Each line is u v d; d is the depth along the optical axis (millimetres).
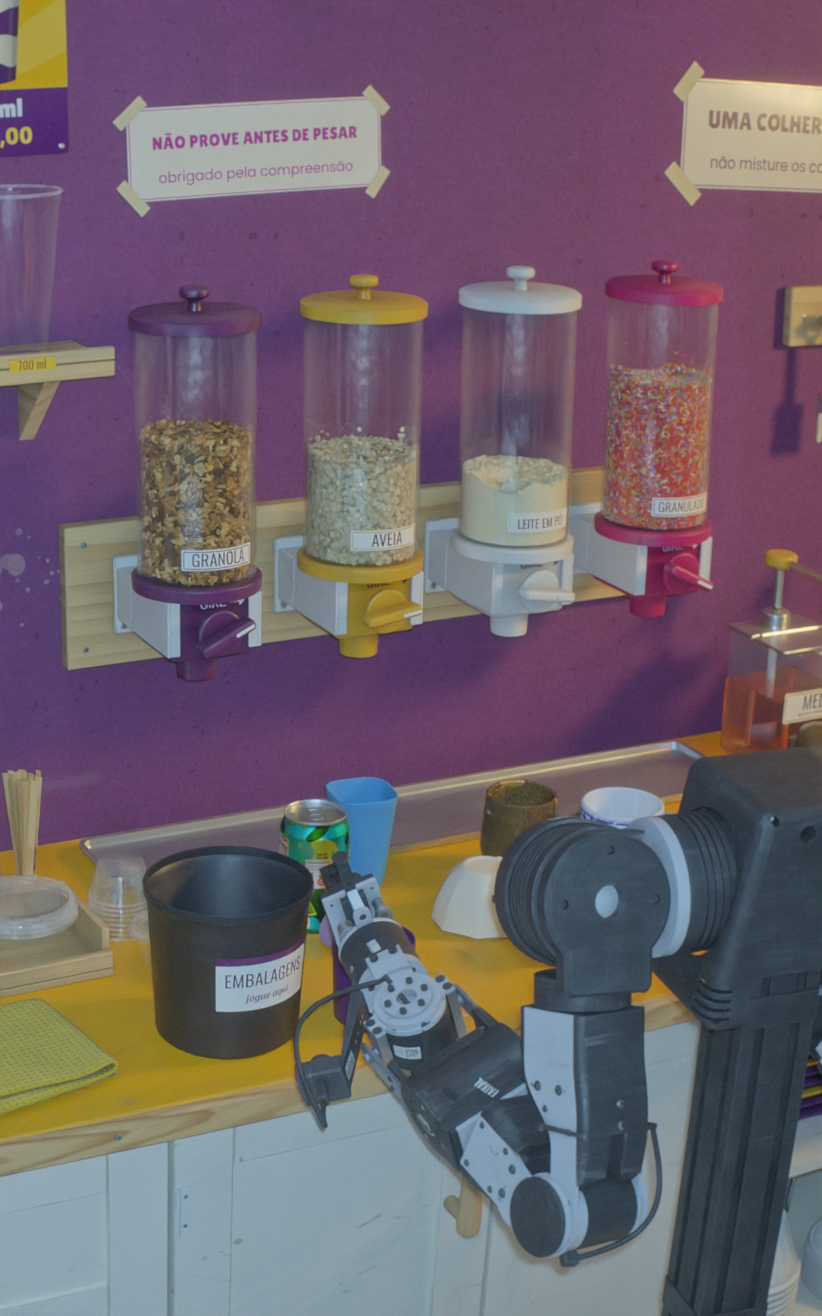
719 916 1392
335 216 2089
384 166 2086
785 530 2411
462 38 2063
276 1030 1775
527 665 2354
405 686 2310
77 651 2144
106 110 1974
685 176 2200
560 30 2094
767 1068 1472
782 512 2400
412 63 2056
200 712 2238
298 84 2026
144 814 2259
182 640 2022
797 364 2335
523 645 2343
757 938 1391
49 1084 1726
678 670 2428
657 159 2183
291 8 1995
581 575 2312
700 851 1393
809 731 2233
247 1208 1812
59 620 2148
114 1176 1746
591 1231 1403
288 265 2091
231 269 2073
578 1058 1386
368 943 1638
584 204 2174
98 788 2230
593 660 2382
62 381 2059
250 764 2280
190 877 1843
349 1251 1869
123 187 2006
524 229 2162
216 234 2055
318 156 2058
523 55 2091
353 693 2291
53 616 2144
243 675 2239
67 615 2127
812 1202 2456
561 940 1372
